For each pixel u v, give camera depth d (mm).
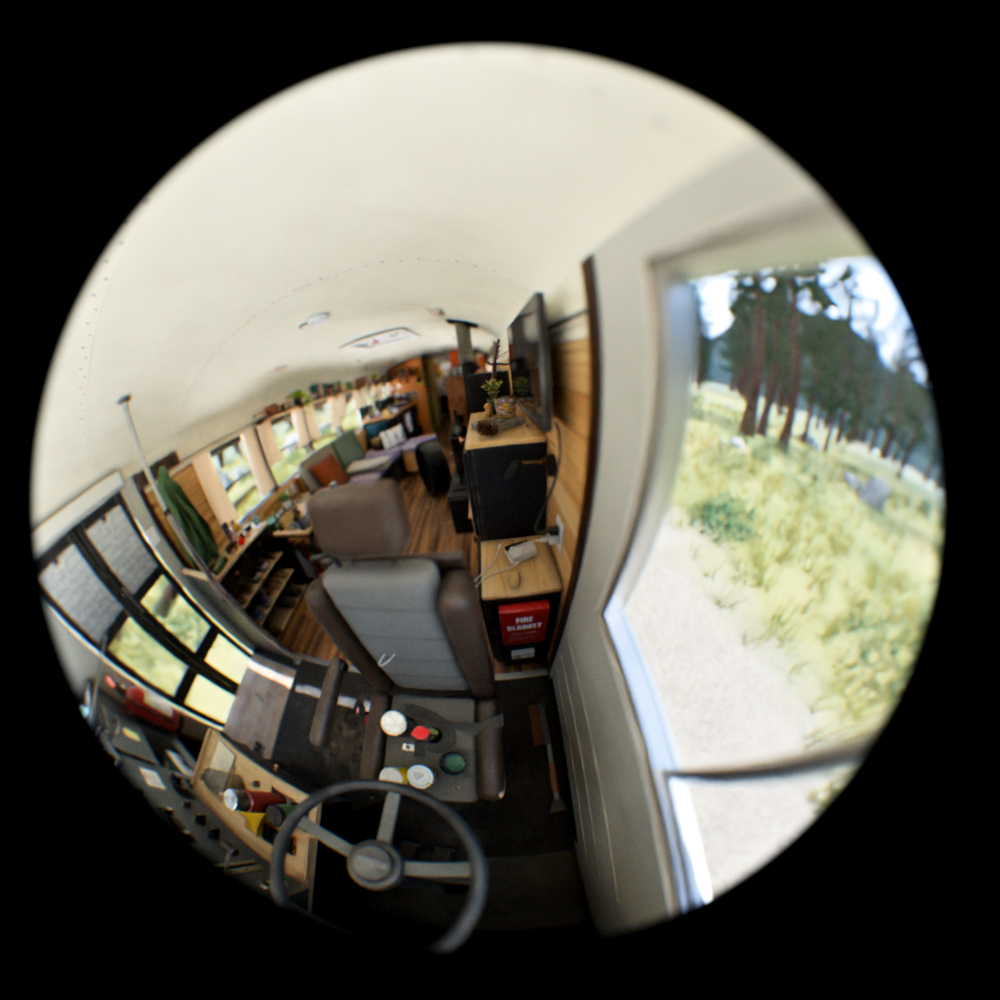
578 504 554
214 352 469
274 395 1597
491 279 607
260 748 433
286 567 1582
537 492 890
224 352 539
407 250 417
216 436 993
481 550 960
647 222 94
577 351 406
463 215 253
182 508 656
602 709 368
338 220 201
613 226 139
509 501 907
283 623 1310
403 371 4525
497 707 615
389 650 576
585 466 482
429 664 602
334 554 462
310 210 133
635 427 275
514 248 357
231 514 1147
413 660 592
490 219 258
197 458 801
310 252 283
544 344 426
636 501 310
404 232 316
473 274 596
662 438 238
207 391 685
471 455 804
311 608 466
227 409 1040
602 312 267
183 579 615
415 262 508
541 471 845
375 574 485
